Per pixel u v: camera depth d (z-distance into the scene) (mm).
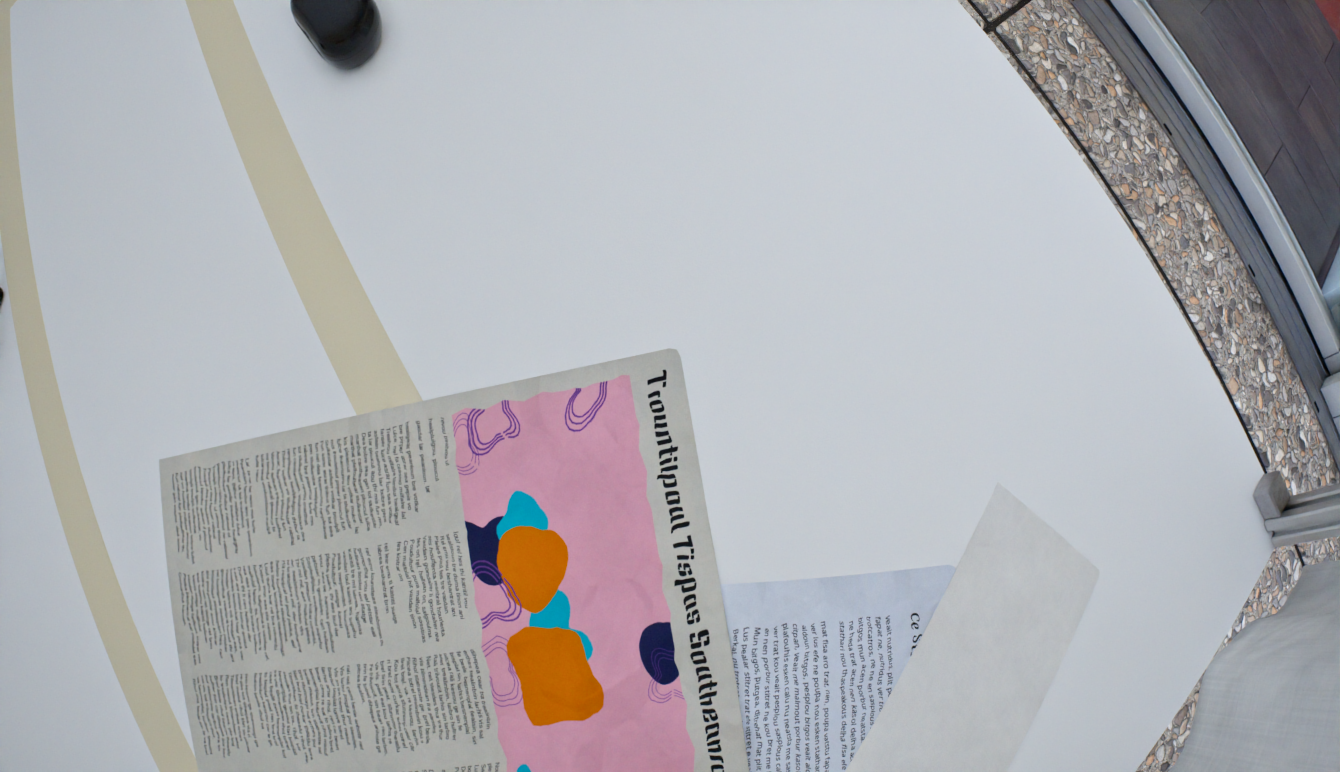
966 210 386
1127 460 360
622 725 327
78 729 307
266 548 338
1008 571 346
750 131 391
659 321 368
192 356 358
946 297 375
